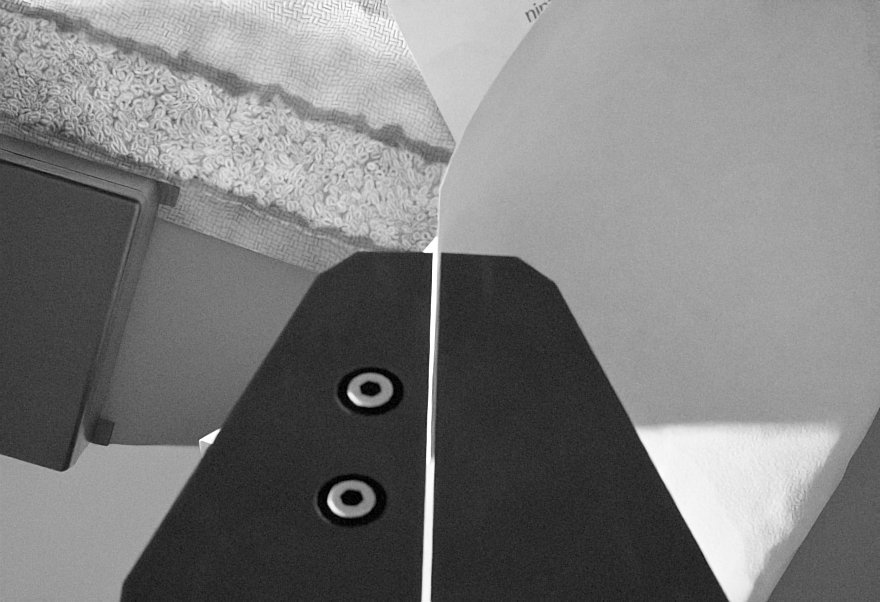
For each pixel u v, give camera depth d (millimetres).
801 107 401
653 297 430
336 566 259
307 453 272
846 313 425
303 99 445
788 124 404
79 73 446
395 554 261
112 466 458
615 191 414
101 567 461
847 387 433
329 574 258
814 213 415
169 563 259
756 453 440
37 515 460
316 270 449
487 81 440
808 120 403
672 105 399
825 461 439
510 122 358
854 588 458
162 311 455
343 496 266
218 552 260
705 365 435
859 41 392
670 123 403
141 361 456
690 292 429
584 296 431
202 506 265
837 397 434
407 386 280
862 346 428
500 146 369
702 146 407
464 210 400
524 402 279
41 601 462
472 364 283
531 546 262
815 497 443
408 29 435
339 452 272
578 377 282
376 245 448
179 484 459
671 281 428
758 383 434
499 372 282
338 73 445
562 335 287
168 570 258
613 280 428
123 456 458
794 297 425
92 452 458
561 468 271
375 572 259
